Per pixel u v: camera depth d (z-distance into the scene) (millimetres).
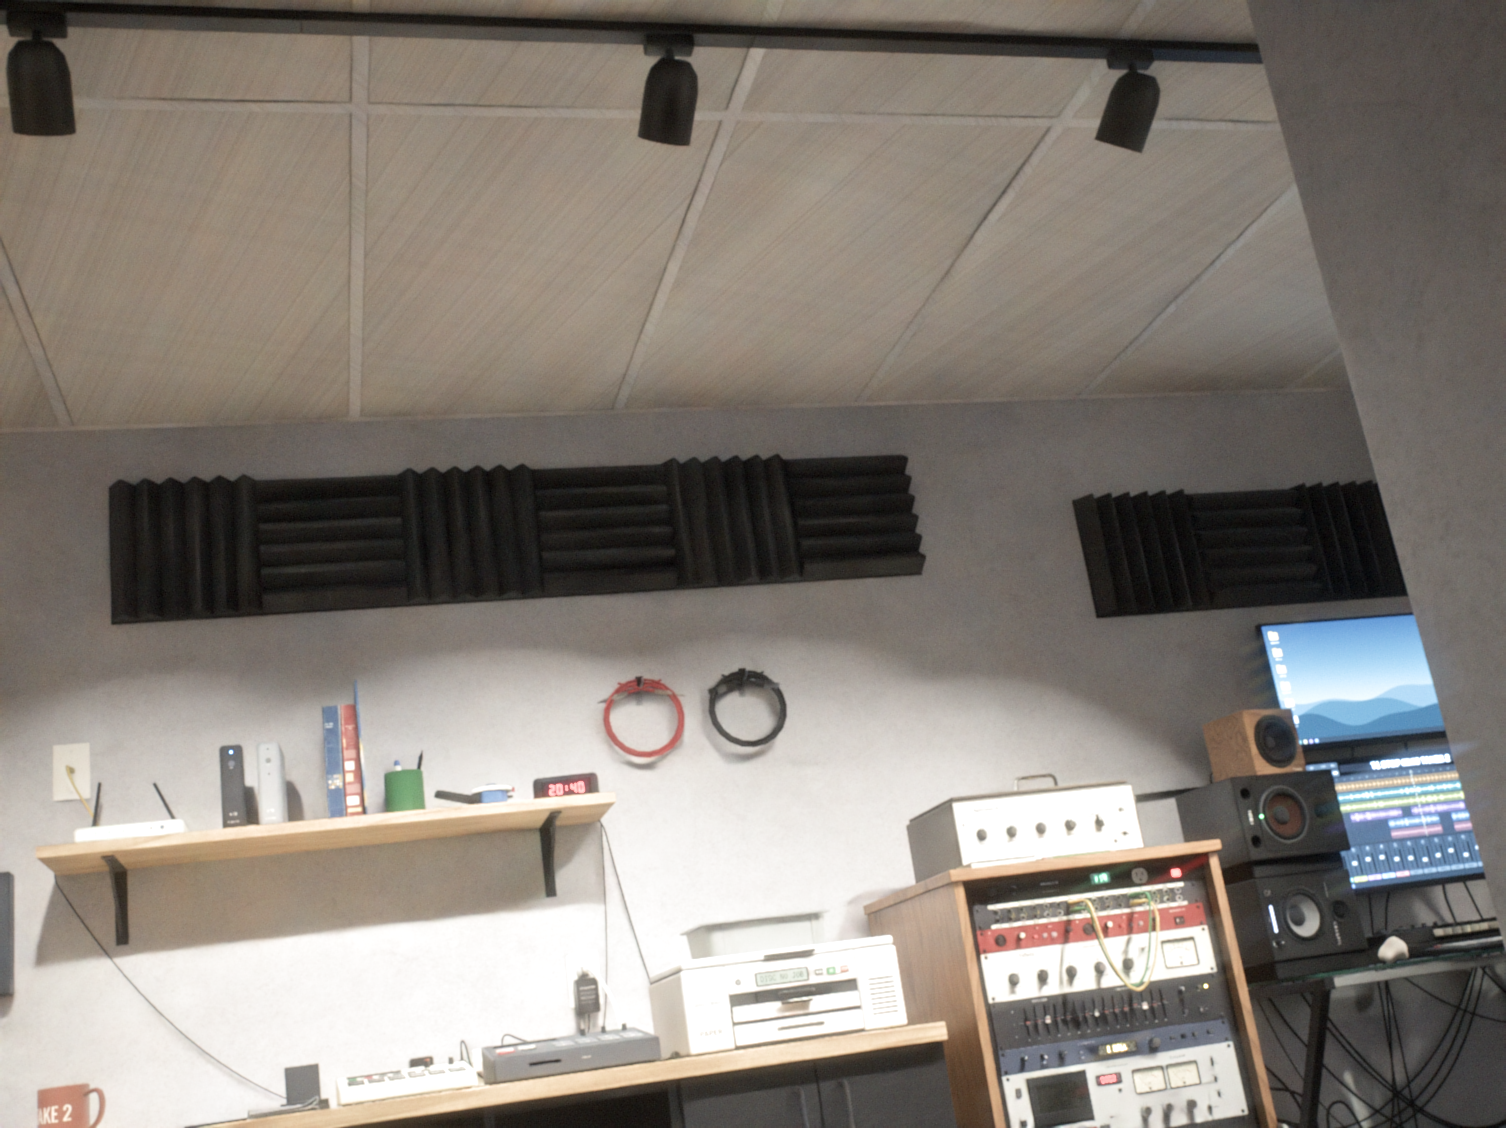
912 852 3412
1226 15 2584
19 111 2150
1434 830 3818
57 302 2944
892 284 3343
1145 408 4141
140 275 2894
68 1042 3076
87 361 3179
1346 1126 3538
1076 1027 3000
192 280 2936
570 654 3563
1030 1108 2930
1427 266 600
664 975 3051
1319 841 3467
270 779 3122
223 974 3181
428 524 3550
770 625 3699
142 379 3286
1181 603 3934
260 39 2313
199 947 3186
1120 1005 3035
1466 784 596
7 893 3088
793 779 3591
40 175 2559
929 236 3165
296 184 2683
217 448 3526
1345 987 3744
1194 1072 3029
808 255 3171
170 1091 3090
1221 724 3601
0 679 3262
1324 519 4107
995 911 3040
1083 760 3775
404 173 2696
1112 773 3782
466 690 3482
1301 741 3811
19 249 2757
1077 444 4056
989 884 3051
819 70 2575
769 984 2928
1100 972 3043
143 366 3232
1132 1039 3018
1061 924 3059
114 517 3388
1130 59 2598
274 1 2239
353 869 3304
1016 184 3009
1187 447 4133
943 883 3034
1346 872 3483
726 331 3448
